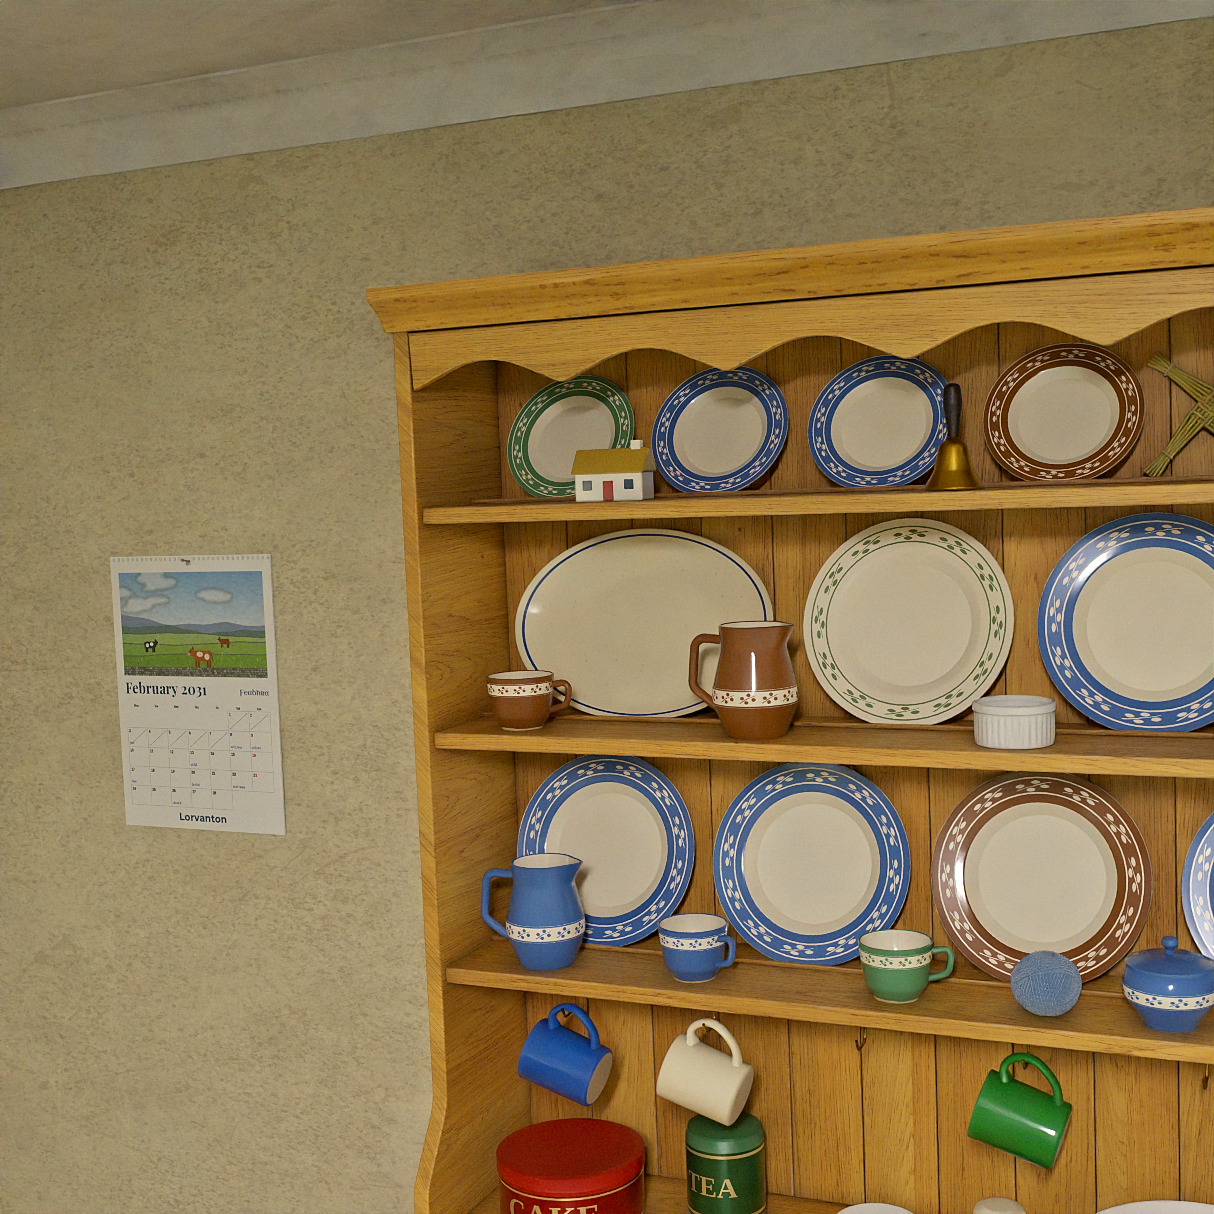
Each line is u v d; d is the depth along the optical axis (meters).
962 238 1.646
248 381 2.379
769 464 1.965
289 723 2.407
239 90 2.277
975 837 1.943
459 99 2.183
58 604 2.568
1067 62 1.871
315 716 2.387
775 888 2.044
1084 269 1.633
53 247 2.503
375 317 2.280
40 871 2.637
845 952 1.974
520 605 2.149
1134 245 1.597
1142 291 1.621
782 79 2.010
